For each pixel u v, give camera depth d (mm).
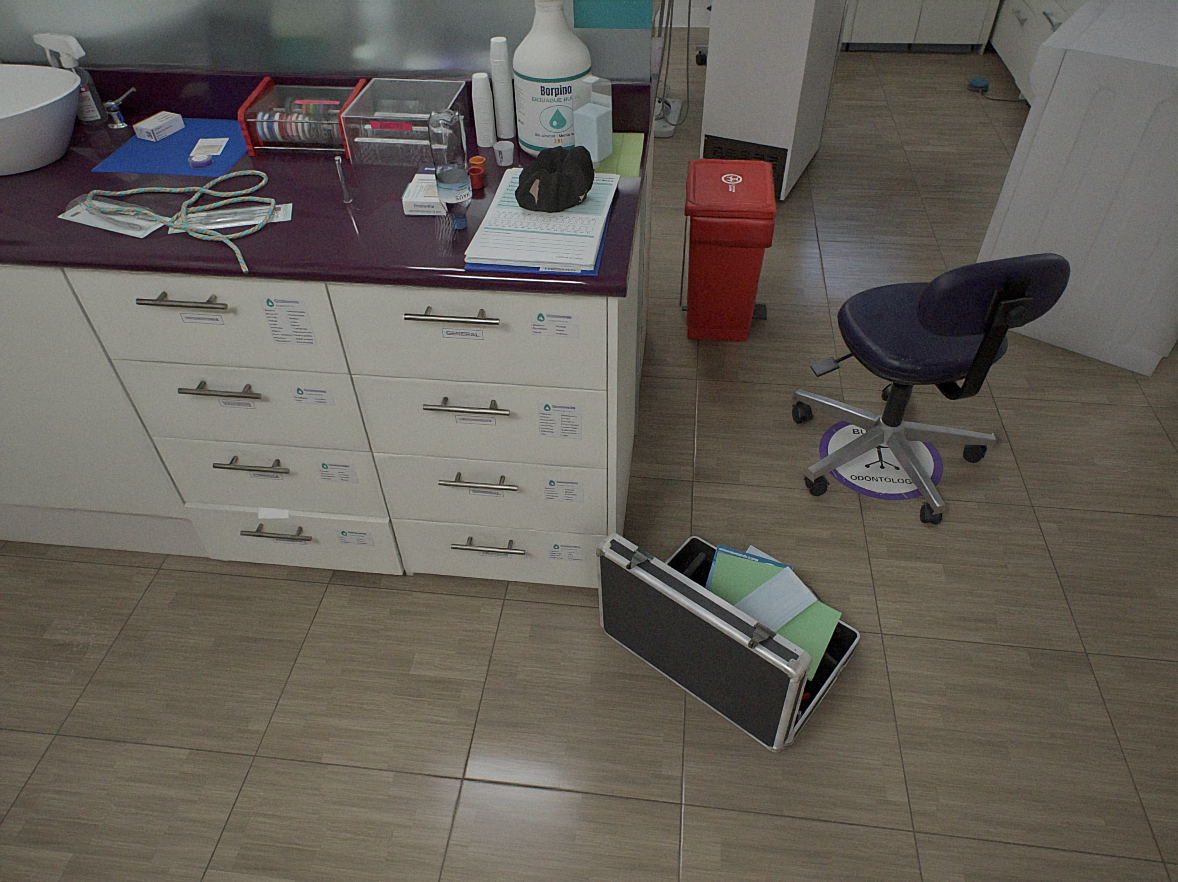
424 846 1624
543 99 1617
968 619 1973
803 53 3046
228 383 1682
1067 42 2292
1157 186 2308
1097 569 2072
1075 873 1566
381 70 1810
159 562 2152
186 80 1853
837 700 1829
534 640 1956
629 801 1678
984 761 1723
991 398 2547
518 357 1543
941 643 1927
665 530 2192
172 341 1623
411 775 1727
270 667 1920
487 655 1929
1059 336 2703
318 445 1776
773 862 1589
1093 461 2343
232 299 1533
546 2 1545
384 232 1512
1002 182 3558
